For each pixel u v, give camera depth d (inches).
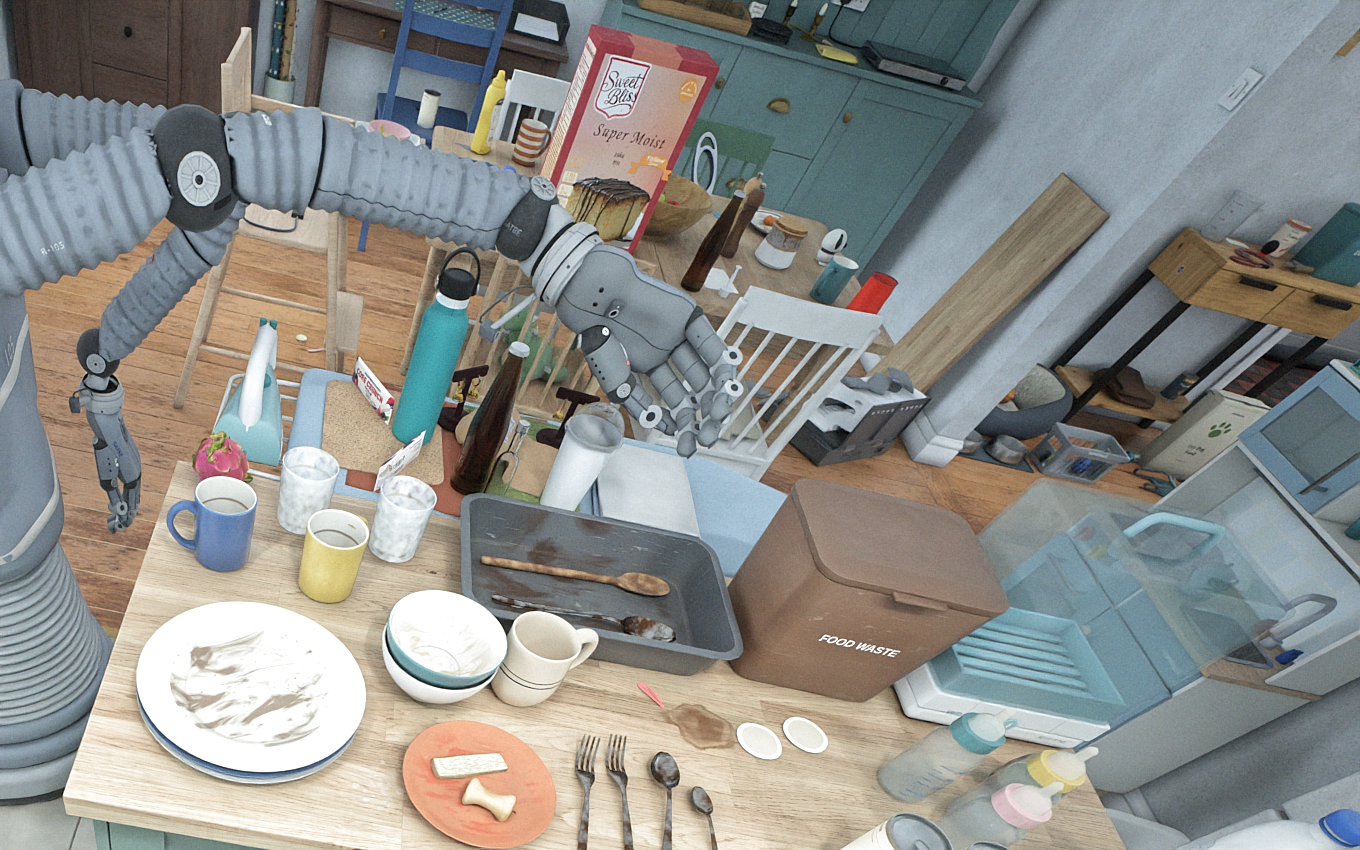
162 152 32.34
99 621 86.39
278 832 33.59
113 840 38.86
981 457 141.10
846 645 40.41
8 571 53.42
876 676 42.10
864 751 42.24
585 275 36.51
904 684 44.27
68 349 112.86
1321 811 57.15
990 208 130.38
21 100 44.92
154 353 115.88
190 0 128.41
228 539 39.48
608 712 40.64
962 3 128.45
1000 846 34.10
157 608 39.34
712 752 40.34
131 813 33.41
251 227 93.19
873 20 131.16
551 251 36.61
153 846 38.94
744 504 55.53
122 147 32.31
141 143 32.18
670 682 42.63
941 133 131.01
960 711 42.93
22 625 59.92
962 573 37.86
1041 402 146.65
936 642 39.43
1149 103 106.88
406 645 38.48
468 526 42.79
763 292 76.42
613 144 79.44
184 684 35.55
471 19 128.20
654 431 90.89
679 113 77.29
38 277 34.91
